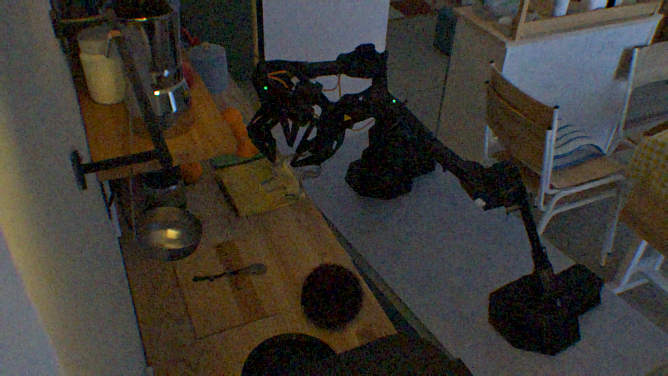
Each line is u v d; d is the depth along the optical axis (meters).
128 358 0.494
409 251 1.524
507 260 1.509
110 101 0.919
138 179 1.455
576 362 1.268
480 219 1.634
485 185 1.122
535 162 2.042
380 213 1.641
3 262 0.129
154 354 1.068
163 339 1.095
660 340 1.322
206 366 1.052
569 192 2.123
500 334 1.321
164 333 1.106
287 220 1.372
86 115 0.905
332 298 1.078
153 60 0.783
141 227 0.768
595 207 2.874
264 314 1.144
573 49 2.354
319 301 1.084
